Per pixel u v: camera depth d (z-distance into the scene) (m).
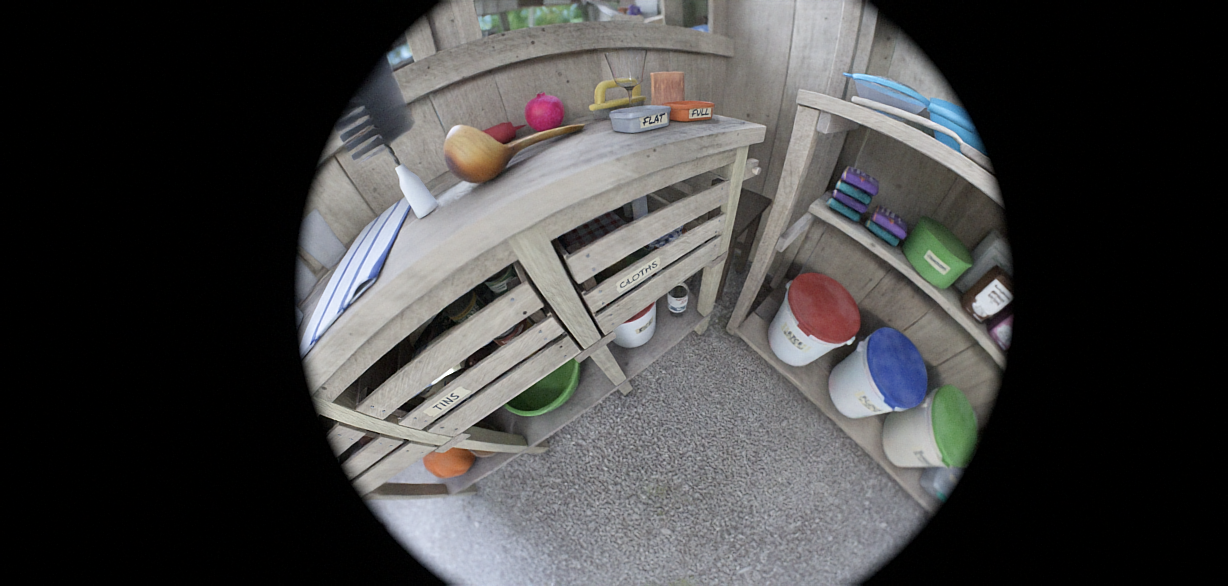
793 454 0.628
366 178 0.235
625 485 0.619
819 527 0.428
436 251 0.149
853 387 0.551
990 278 0.205
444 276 0.166
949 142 0.194
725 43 0.537
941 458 0.258
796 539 0.420
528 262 0.251
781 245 0.530
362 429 0.151
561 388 0.699
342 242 0.243
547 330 0.339
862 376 0.515
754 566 0.387
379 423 0.173
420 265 0.142
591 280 0.354
